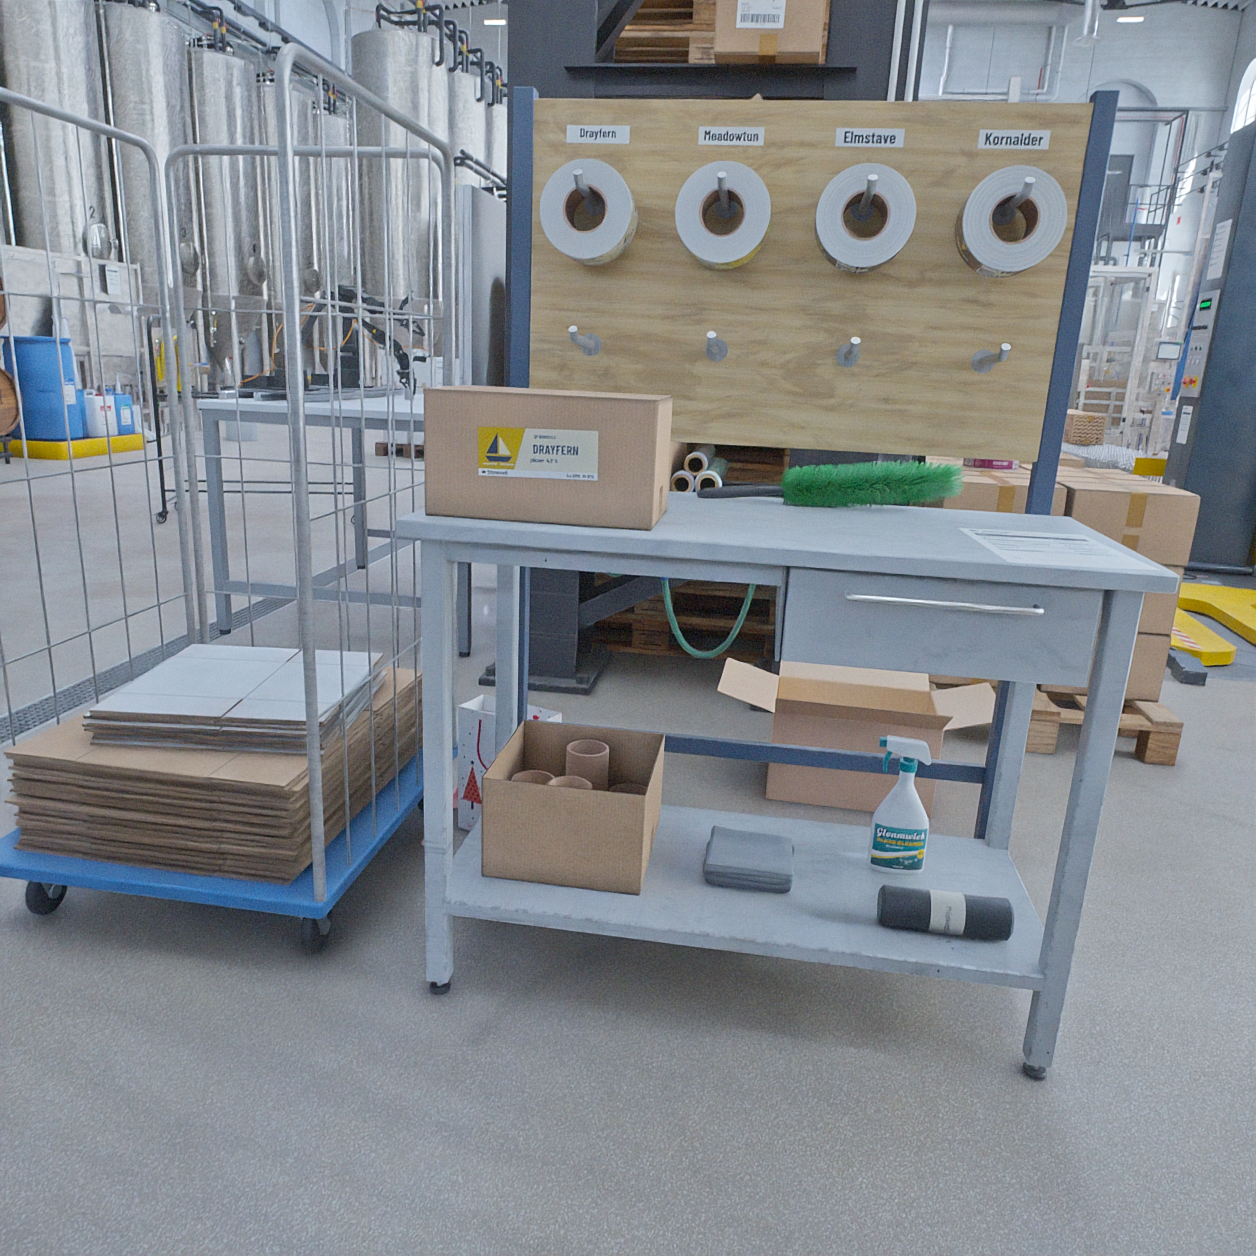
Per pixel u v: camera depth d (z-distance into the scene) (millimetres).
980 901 1657
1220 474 5548
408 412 3503
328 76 1513
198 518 2429
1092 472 3503
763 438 1918
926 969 1602
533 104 1823
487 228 3464
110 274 10441
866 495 1818
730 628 3793
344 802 1974
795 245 1816
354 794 2011
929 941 1654
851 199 1699
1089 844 1501
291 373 1493
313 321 3946
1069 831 1507
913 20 2732
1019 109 1701
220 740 1877
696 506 1782
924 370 1838
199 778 1758
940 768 2056
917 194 1762
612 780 2024
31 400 8869
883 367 1848
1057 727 3001
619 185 1744
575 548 1475
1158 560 2996
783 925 1682
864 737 2531
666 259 1858
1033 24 28389
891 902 1663
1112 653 1420
